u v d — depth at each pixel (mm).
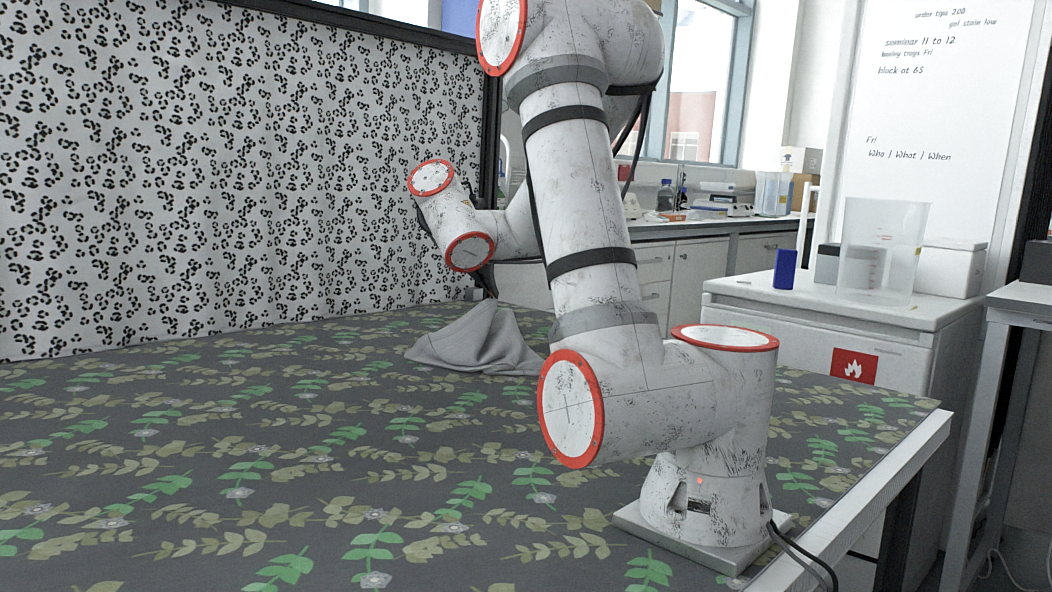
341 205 1763
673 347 746
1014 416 2166
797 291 1896
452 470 957
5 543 723
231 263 1571
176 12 1395
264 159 1583
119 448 960
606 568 747
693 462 777
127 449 958
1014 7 1961
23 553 708
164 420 1065
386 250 1870
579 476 963
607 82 800
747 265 3844
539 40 760
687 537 775
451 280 2076
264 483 886
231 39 1486
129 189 1394
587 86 771
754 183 5204
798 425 1216
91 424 1033
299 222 1677
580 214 733
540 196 763
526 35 755
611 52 812
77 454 934
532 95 772
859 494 969
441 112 1941
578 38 765
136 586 667
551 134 755
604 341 695
